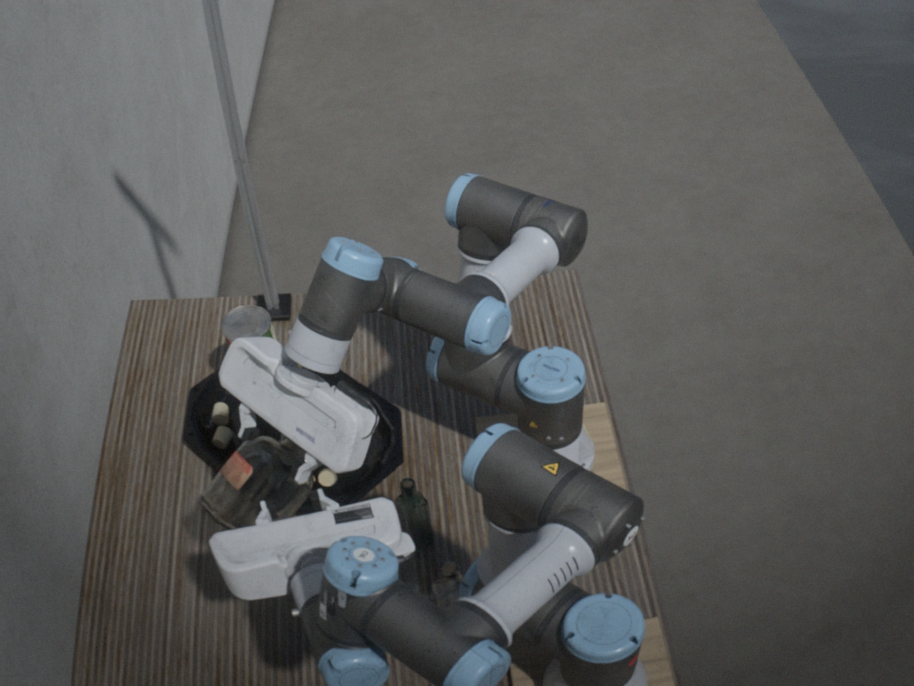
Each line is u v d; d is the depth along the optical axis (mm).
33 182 1496
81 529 1421
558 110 3516
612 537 825
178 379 1549
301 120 3514
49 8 1637
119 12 2061
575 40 3932
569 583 1012
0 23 1414
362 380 1556
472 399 1516
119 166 1974
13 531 1163
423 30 4045
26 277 1413
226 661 1081
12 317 1334
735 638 1736
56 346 1491
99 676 1029
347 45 3963
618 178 3167
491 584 770
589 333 1634
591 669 921
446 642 695
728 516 2031
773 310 2610
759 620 1769
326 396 1017
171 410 1488
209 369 1572
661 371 2450
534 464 888
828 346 2471
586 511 839
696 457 2195
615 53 3836
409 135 3416
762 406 2315
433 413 1492
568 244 1216
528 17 4107
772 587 1841
